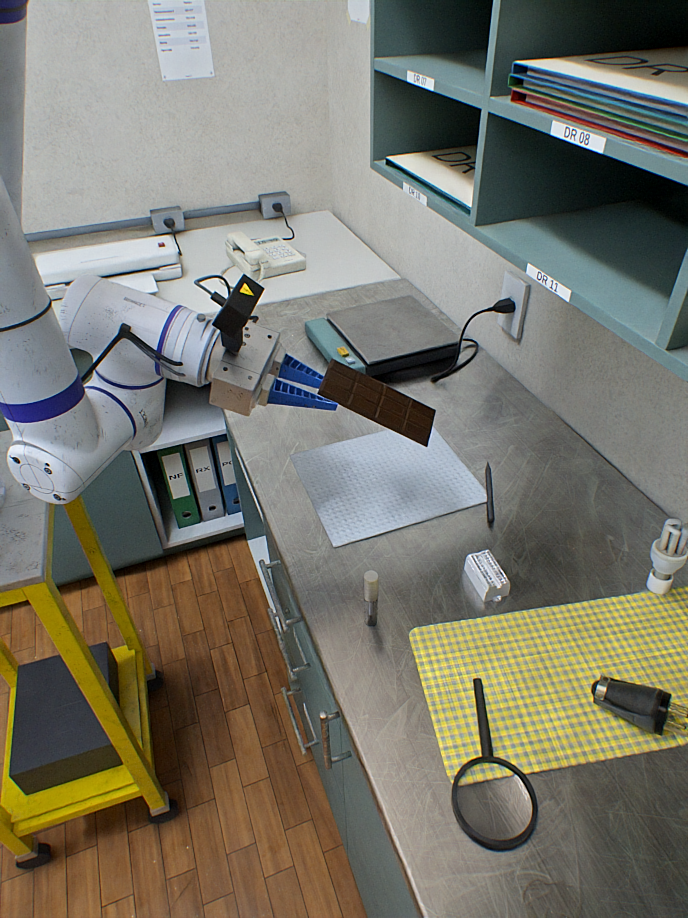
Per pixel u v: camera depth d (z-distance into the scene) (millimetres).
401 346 1314
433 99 842
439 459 1097
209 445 1919
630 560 913
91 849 1439
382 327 1380
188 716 1681
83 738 1313
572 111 514
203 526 2090
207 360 802
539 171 649
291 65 1822
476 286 1372
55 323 702
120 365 817
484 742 698
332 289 1638
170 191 1911
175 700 1717
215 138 1867
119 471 1768
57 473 752
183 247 1880
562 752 699
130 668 1550
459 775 672
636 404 1000
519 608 852
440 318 1500
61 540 1842
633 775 681
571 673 773
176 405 1950
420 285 1635
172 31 1669
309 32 1788
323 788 1532
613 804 659
